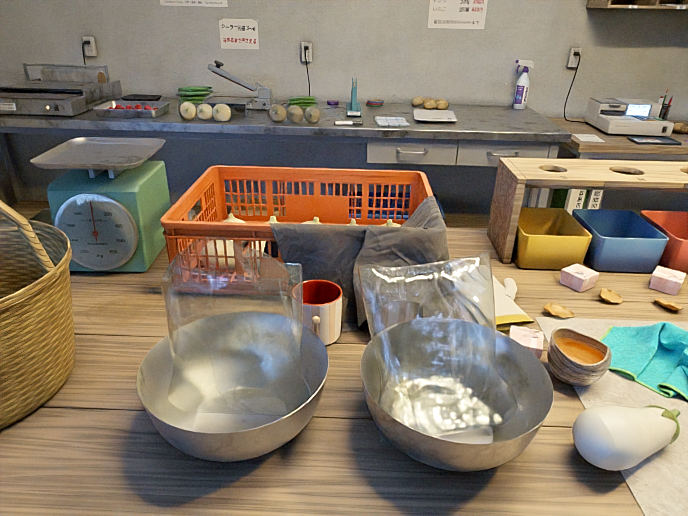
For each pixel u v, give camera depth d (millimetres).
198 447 558
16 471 609
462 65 2757
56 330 687
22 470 611
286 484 599
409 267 913
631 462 587
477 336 736
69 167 951
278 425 562
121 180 1021
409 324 738
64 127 2290
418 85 2812
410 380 739
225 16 2688
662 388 754
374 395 686
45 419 685
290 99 2636
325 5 2647
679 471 626
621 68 2738
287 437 591
